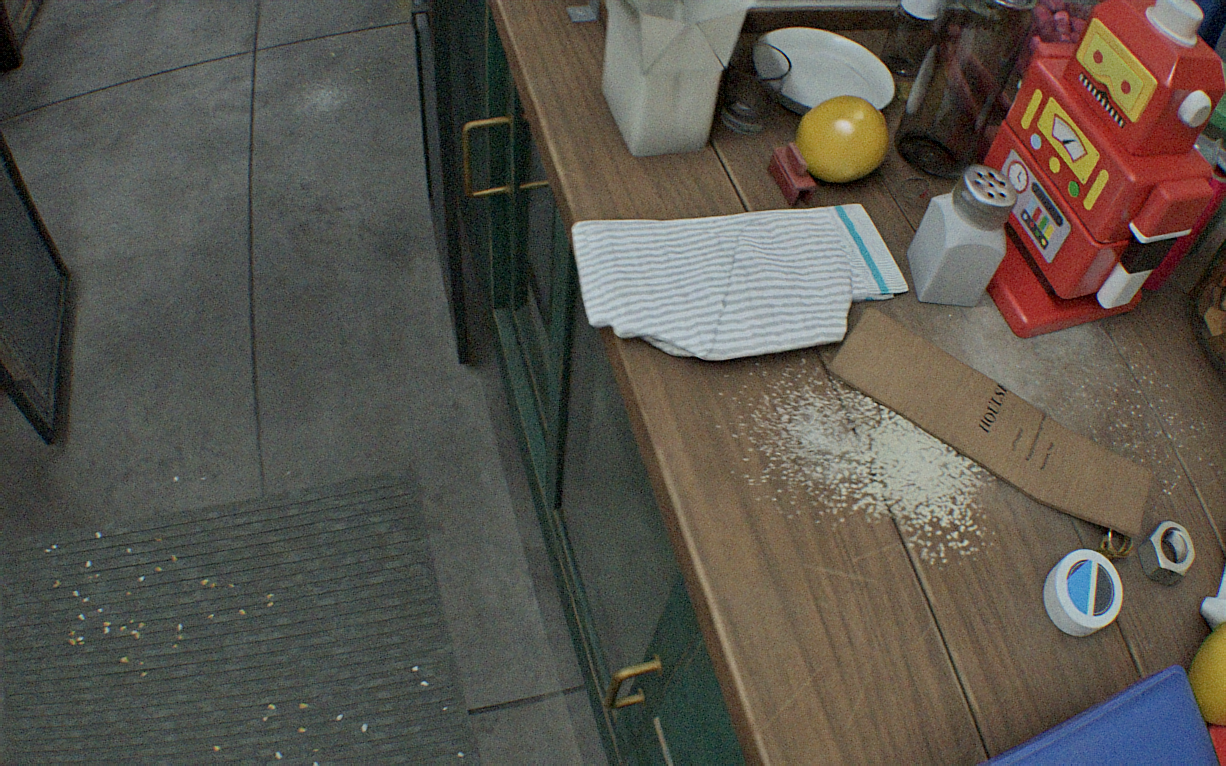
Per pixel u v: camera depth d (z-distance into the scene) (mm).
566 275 776
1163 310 599
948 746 408
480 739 1229
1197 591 463
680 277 544
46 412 1348
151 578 1306
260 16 2201
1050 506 488
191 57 2086
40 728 1123
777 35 704
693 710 532
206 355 1564
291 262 1704
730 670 431
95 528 1340
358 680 1258
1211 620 438
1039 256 544
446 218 1218
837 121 583
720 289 537
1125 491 486
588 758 1226
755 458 499
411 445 1499
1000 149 557
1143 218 463
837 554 468
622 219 594
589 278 552
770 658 433
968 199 507
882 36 761
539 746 1231
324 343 1601
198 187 1809
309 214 1780
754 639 438
